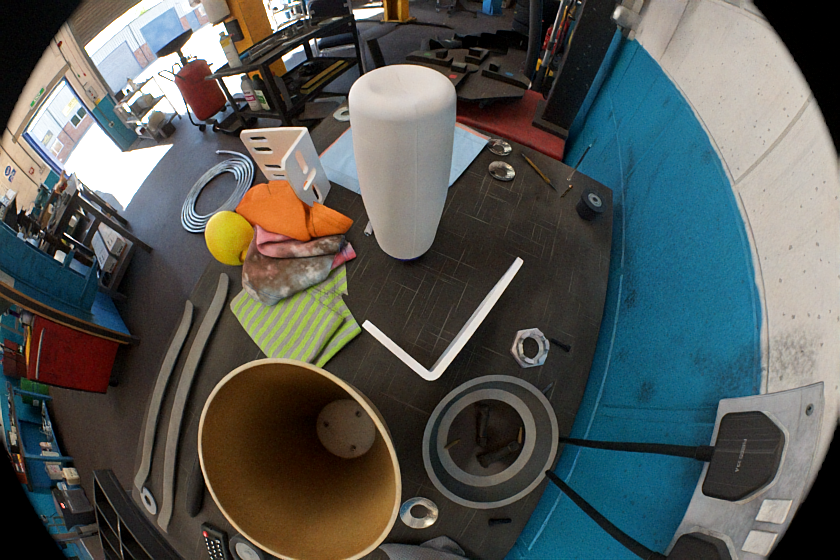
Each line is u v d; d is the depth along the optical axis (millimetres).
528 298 321
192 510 193
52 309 418
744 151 93
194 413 265
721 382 105
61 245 482
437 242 347
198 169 1664
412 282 329
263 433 190
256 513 126
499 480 237
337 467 234
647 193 306
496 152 405
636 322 263
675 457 117
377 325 311
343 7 1208
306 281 308
